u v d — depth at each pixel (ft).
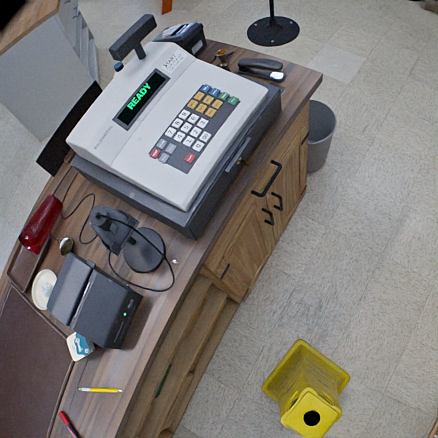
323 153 5.577
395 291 5.755
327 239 5.896
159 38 2.905
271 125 2.881
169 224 2.574
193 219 2.409
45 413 2.300
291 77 3.075
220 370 5.387
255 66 2.909
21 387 2.327
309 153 5.376
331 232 5.924
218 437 5.151
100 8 7.374
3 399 2.275
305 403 2.476
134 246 2.605
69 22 4.331
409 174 6.219
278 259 5.796
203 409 5.239
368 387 5.420
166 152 2.321
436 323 5.667
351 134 6.350
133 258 2.592
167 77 2.358
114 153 2.236
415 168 6.252
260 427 5.221
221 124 2.421
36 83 4.716
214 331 5.167
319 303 5.671
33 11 3.556
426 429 5.287
